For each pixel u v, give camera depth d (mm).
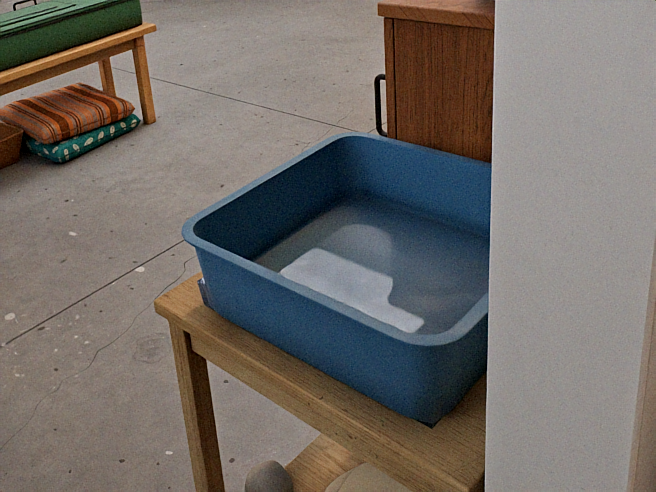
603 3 480
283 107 3293
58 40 2916
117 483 1500
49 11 2935
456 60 1135
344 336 842
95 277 2206
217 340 991
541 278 581
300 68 3759
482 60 1103
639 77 479
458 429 804
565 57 510
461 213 1127
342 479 1276
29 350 1926
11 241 2466
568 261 559
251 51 4128
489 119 1126
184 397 1141
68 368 1842
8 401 1758
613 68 489
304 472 1303
